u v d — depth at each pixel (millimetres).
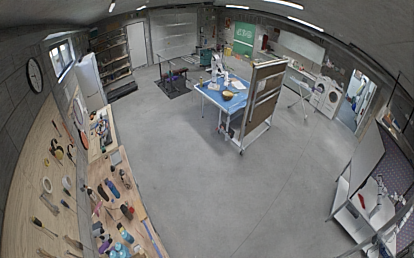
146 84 5404
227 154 3150
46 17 529
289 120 4158
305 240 1868
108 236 1050
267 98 2693
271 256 1783
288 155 3180
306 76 4834
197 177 2740
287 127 3908
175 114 4045
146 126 3665
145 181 2598
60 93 1148
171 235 1998
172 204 2348
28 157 398
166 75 4816
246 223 2170
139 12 5145
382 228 630
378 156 1000
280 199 2439
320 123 4232
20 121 351
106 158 1743
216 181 2699
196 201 2416
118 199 1390
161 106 4309
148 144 3241
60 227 553
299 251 1763
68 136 1188
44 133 662
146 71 6435
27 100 444
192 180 2691
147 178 2646
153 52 6711
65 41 1508
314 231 1943
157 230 2024
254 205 2382
